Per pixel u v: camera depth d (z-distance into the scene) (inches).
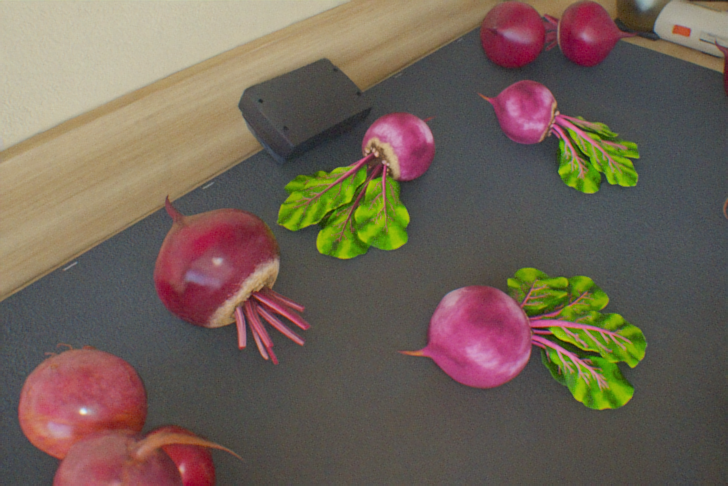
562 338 13.33
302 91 21.70
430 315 15.40
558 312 14.59
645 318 15.00
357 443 12.15
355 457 11.85
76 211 17.17
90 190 17.36
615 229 18.23
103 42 16.91
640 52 30.18
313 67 22.86
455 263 17.09
